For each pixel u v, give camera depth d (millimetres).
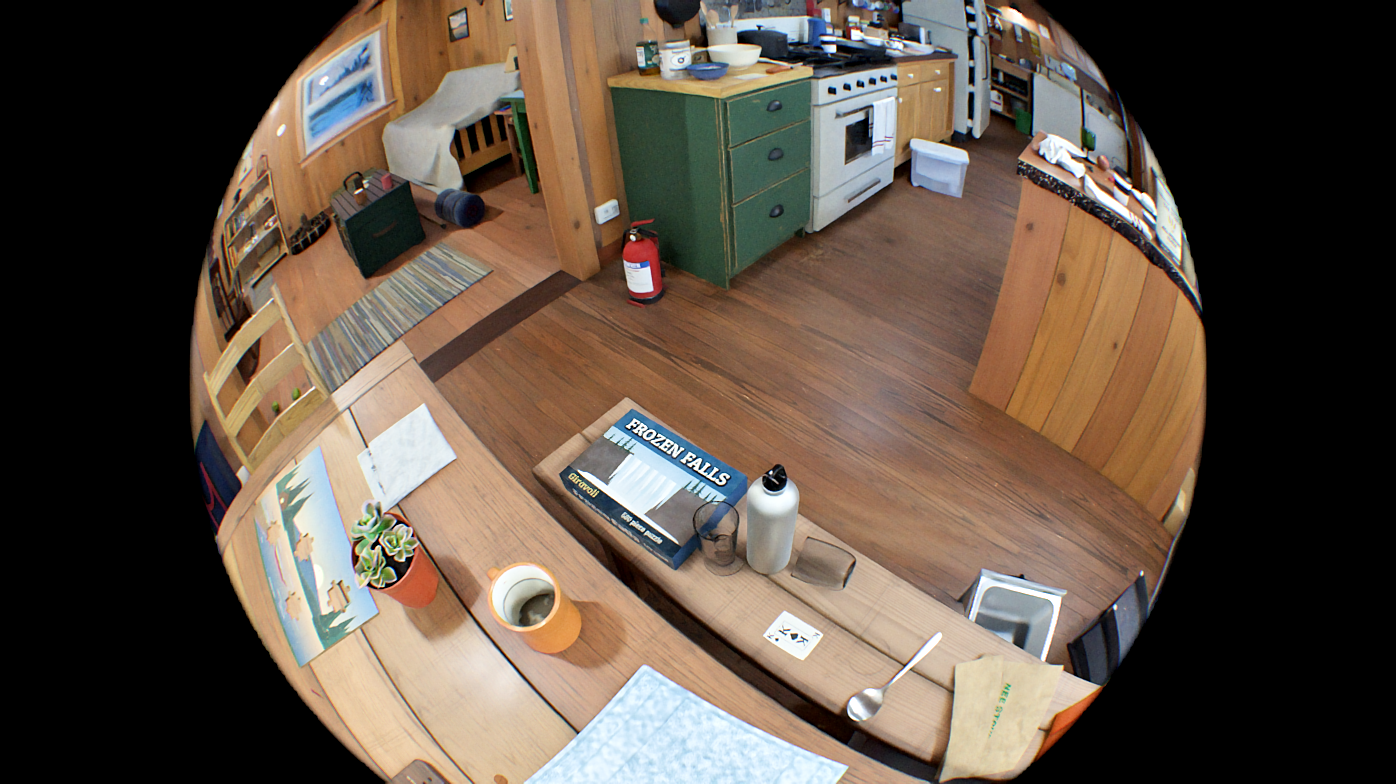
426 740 423
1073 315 1266
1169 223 734
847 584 887
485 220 3077
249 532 623
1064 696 567
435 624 559
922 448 1626
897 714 682
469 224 3009
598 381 1957
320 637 501
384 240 2746
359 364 2155
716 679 512
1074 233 1119
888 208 2789
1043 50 3627
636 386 1924
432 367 2097
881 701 703
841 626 834
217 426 1110
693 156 1940
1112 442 1318
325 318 2544
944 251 2451
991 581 1010
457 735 441
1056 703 565
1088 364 1295
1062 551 1252
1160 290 901
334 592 573
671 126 1914
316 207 3829
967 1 2991
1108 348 1197
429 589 574
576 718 478
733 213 2014
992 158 3531
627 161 2228
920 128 3024
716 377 1927
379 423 824
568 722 486
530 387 1962
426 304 2449
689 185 2057
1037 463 1512
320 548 623
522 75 1793
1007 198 2959
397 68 3705
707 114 1754
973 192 2990
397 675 492
